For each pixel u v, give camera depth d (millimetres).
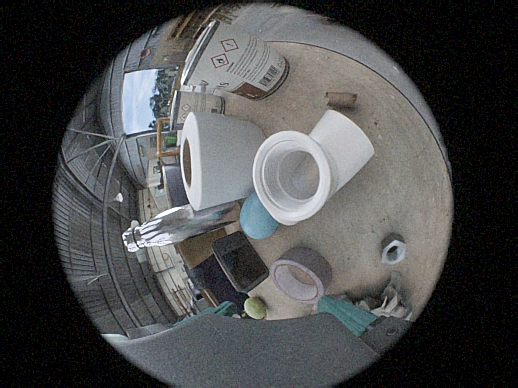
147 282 4018
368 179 73
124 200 4890
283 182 91
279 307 247
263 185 81
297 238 160
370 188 73
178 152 1901
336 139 54
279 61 67
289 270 187
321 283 100
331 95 58
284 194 87
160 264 6199
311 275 111
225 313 59
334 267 117
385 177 57
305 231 147
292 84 93
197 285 819
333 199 109
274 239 199
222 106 206
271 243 208
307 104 94
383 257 54
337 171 59
